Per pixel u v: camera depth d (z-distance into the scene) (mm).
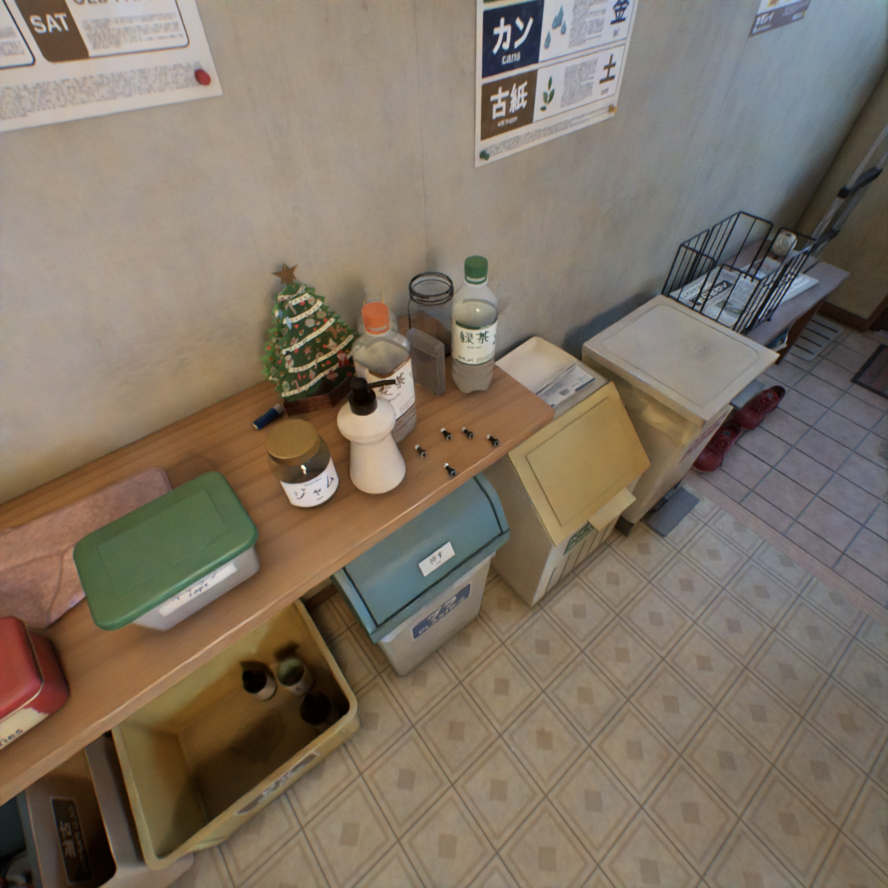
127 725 973
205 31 466
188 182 533
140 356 614
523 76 732
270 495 619
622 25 798
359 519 596
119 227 517
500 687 1210
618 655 1260
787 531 1500
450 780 1086
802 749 1125
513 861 997
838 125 1730
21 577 544
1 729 422
